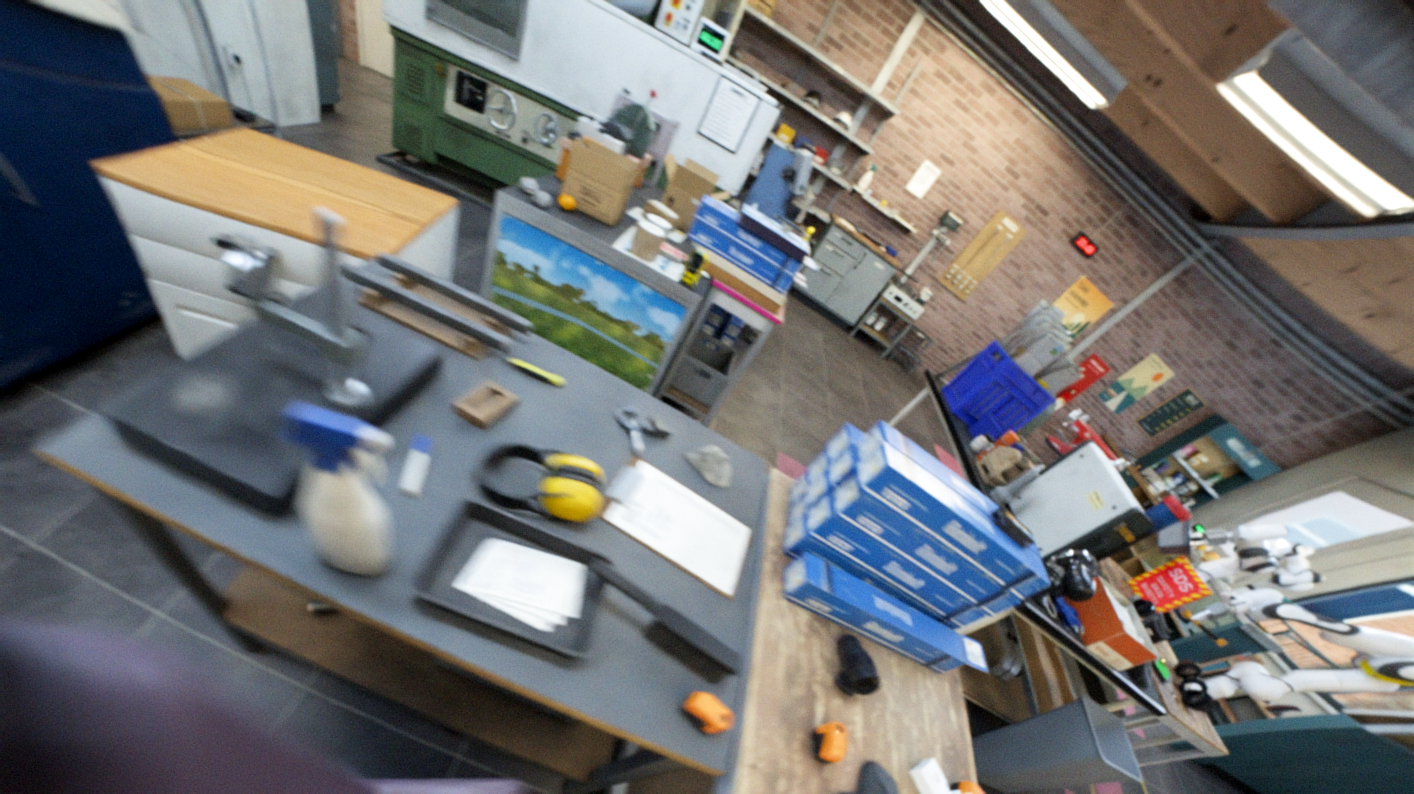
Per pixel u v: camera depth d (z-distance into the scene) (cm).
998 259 412.5
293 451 57.4
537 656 62.9
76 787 6.4
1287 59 198.0
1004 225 387.4
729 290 179.6
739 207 287.0
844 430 94.0
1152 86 258.5
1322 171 221.8
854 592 87.9
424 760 120.7
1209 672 438.5
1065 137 322.5
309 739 112.2
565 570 71.1
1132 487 448.2
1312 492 429.3
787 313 440.2
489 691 111.6
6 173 98.4
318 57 285.3
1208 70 226.6
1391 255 289.8
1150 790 273.1
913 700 90.2
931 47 312.1
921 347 516.5
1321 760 287.4
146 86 114.2
